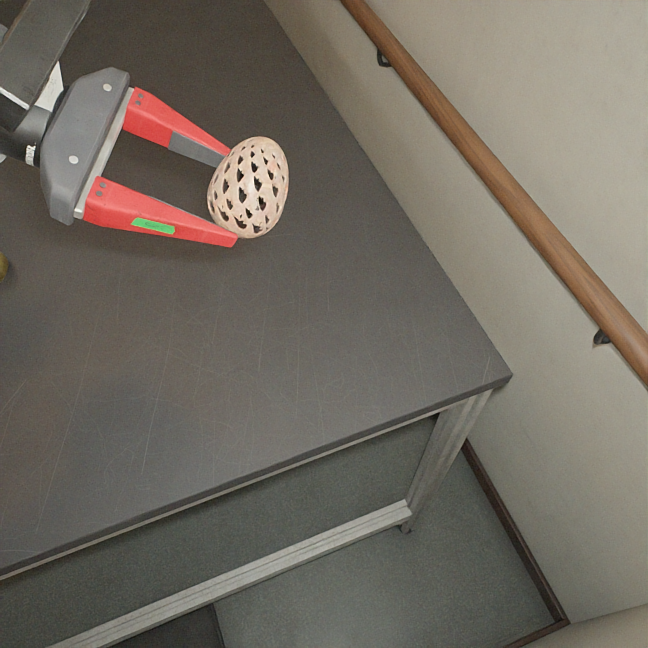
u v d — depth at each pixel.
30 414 0.711
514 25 0.873
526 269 1.042
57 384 0.735
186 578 1.429
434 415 1.680
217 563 1.448
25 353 0.763
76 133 0.375
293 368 0.745
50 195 0.361
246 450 0.680
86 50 1.195
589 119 0.783
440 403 0.721
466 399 0.779
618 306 0.752
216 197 0.412
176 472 0.666
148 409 0.713
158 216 0.390
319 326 0.783
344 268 0.844
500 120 0.980
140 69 1.152
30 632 1.365
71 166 0.364
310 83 1.119
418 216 1.437
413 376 0.736
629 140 0.729
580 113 0.796
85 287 0.827
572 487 1.122
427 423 1.665
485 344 0.764
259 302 0.809
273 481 1.569
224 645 1.337
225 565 1.445
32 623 1.376
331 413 0.707
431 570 1.434
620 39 0.696
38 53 0.307
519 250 1.045
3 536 0.626
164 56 1.179
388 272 0.838
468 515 1.511
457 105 1.099
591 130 0.786
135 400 0.720
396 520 1.292
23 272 0.845
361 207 0.918
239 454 0.677
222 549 1.468
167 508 0.653
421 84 1.055
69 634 1.361
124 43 1.209
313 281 0.830
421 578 1.423
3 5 1.305
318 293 0.817
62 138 0.369
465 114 1.081
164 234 0.408
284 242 0.875
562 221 0.903
